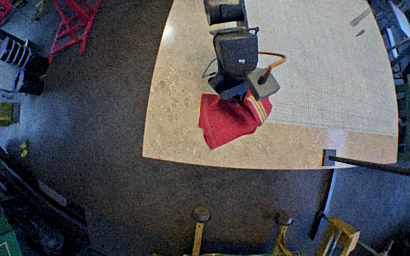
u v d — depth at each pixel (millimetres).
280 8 454
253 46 201
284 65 431
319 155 407
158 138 411
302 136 412
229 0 197
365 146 409
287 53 435
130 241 1138
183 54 434
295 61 433
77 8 965
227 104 394
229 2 198
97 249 1108
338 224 639
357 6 477
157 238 1150
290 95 422
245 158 407
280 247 943
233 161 406
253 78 211
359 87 428
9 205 680
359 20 465
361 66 438
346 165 403
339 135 413
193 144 410
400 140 1006
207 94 419
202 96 417
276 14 451
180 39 439
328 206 1119
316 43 441
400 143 996
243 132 394
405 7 390
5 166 1356
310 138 412
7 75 826
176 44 437
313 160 406
